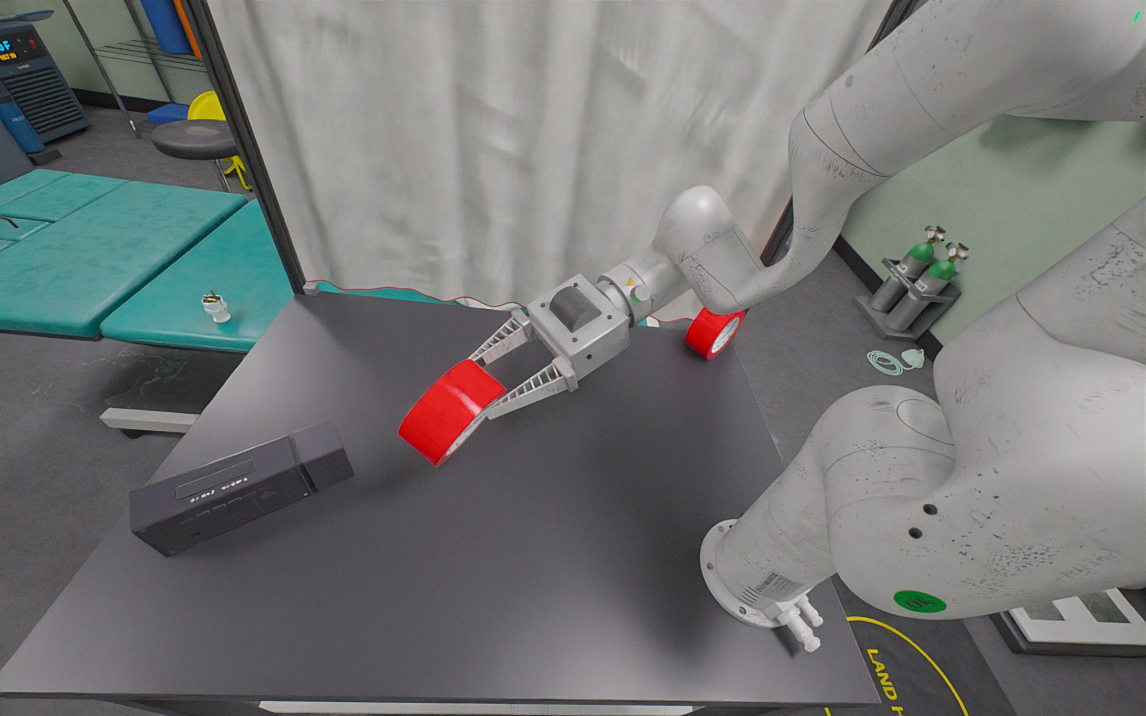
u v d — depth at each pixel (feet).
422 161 2.115
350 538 1.620
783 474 1.377
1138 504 0.588
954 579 0.791
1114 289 0.689
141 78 9.517
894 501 0.867
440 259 2.487
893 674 3.783
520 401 1.515
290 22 1.732
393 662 1.372
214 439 1.826
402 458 1.887
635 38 1.770
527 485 1.880
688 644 1.527
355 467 1.826
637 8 1.705
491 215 2.302
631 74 1.855
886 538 0.844
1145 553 0.618
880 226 8.734
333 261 2.493
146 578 1.439
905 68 0.861
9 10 8.678
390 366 2.255
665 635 1.537
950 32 0.796
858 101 0.941
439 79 1.895
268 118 2.027
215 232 4.040
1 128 6.890
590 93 1.969
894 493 0.905
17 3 8.602
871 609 4.161
